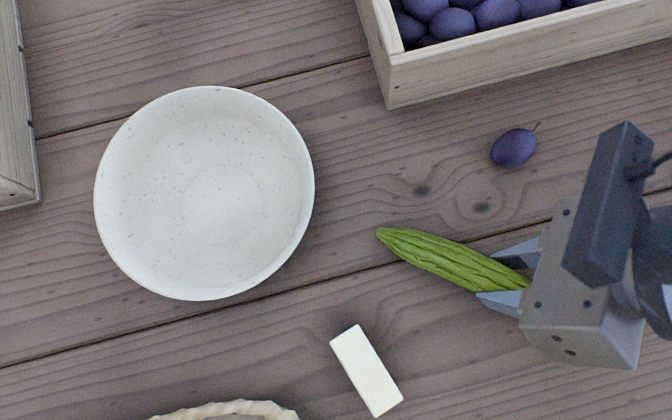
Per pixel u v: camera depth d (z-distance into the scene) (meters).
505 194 0.608
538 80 0.633
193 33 0.656
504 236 0.598
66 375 0.580
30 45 0.658
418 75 0.559
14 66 0.626
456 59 0.547
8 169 0.567
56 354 0.587
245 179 0.610
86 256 0.606
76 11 0.666
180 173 0.606
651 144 0.433
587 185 0.421
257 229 0.595
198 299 0.517
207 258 0.584
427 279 0.591
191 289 0.538
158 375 0.578
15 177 0.576
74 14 0.665
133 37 0.657
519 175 0.612
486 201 0.607
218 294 0.517
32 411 0.574
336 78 0.640
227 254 0.587
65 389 0.577
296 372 0.575
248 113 0.579
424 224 0.603
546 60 0.609
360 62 0.643
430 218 0.604
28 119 0.630
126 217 0.570
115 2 0.667
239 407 0.521
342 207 0.609
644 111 0.623
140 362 0.581
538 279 0.490
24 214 0.617
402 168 0.617
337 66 0.643
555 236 0.509
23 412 0.574
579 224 0.400
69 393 0.577
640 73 0.632
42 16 0.665
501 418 0.561
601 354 0.449
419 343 0.578
